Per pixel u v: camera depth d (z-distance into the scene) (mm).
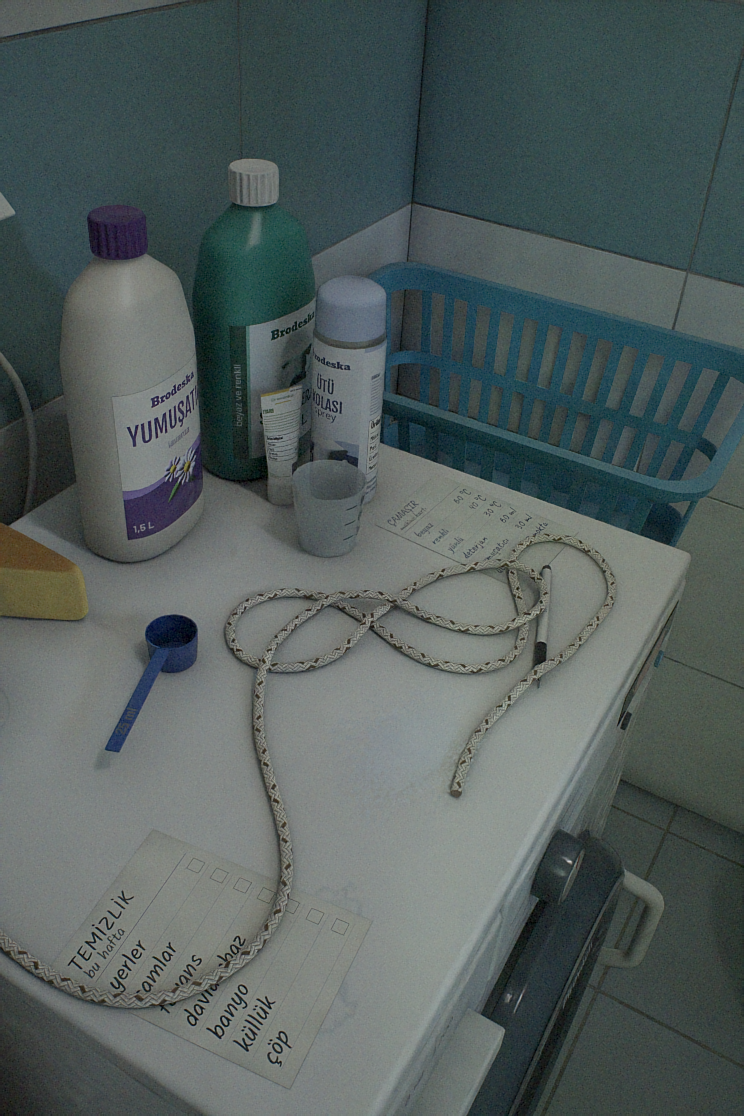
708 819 1714
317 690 729
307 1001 544
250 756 677
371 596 796
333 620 790
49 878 595
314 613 789
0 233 805
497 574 846
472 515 912
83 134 843
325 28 1087
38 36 770
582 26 1177
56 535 855
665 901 1582
